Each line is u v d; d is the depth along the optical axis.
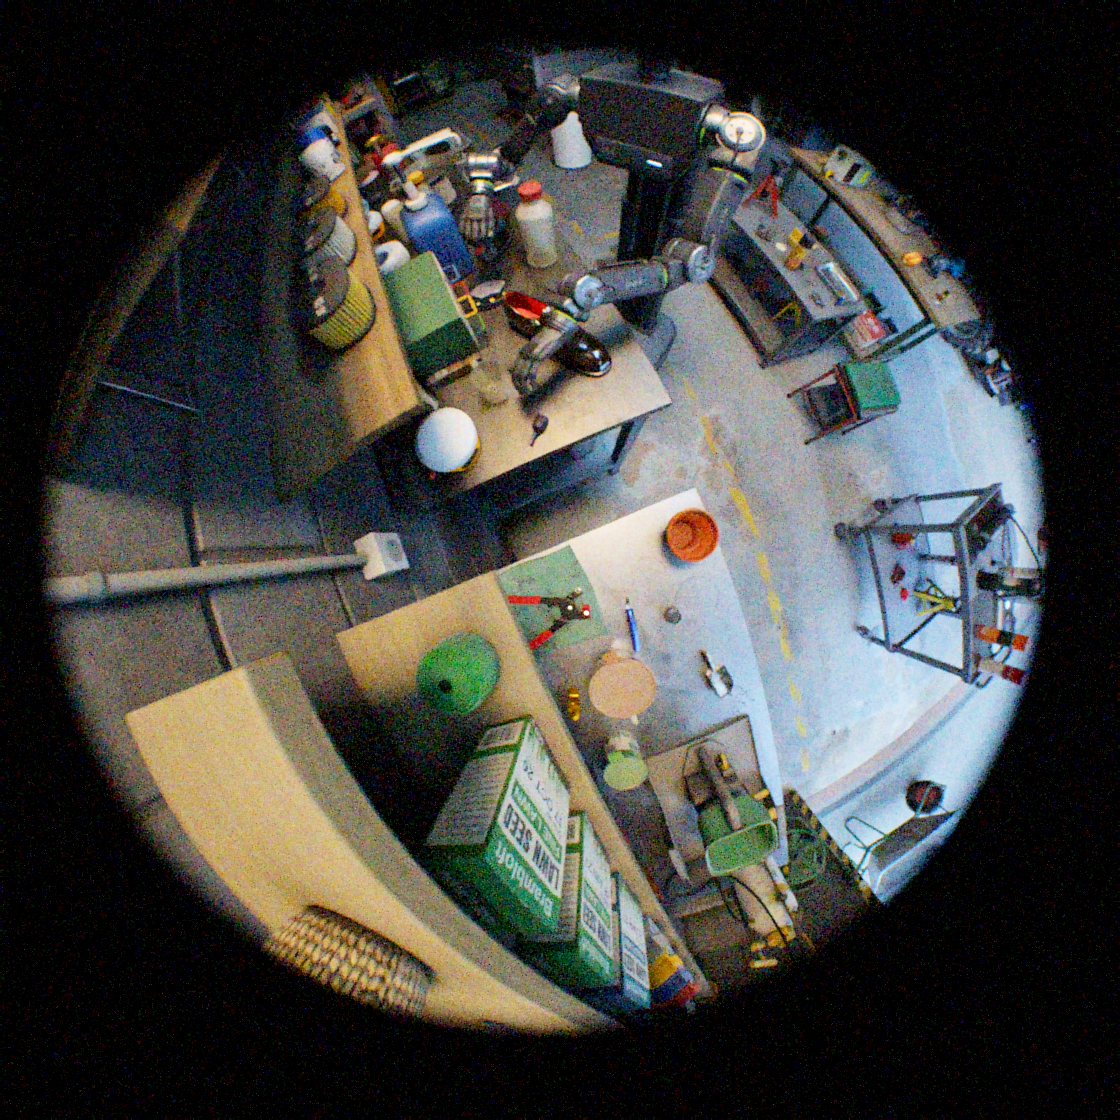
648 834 0.692
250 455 0.314
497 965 0.065
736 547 1.454
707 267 0.468
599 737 0.712
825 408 1.242
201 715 0.069
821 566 1.381
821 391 1.242
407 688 0.347
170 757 0.079
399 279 0.558
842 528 1.301
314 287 0.266
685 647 0.684
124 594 0.122
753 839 0.463
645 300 1.061
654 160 0.380
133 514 0.150
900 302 1.193
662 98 0.229
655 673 0.694
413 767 0.349
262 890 0.075
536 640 0.710
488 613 0.332
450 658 0.265
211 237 0.232
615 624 0.706
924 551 1.010
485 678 0.273
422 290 0.549
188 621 0.182
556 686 0.725
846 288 0.853
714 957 0.603
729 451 1.453
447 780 0.343
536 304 0.628
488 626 0.332
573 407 0.685
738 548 1.453
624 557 0.703
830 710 1.356
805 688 1.388
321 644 0.335
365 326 0.312
